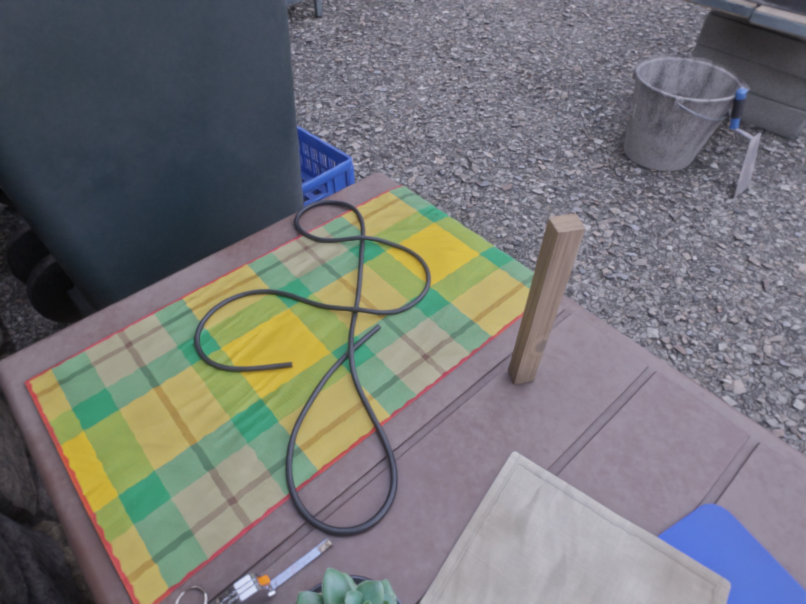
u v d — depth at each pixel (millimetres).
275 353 552
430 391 521
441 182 1686
